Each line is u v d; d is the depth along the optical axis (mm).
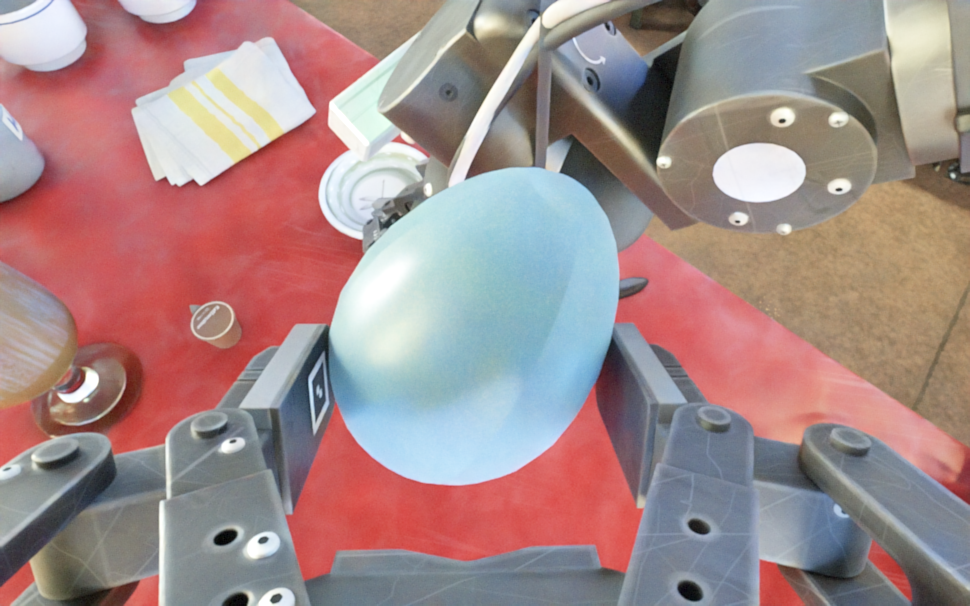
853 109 135
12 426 384
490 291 98
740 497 66
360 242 457
